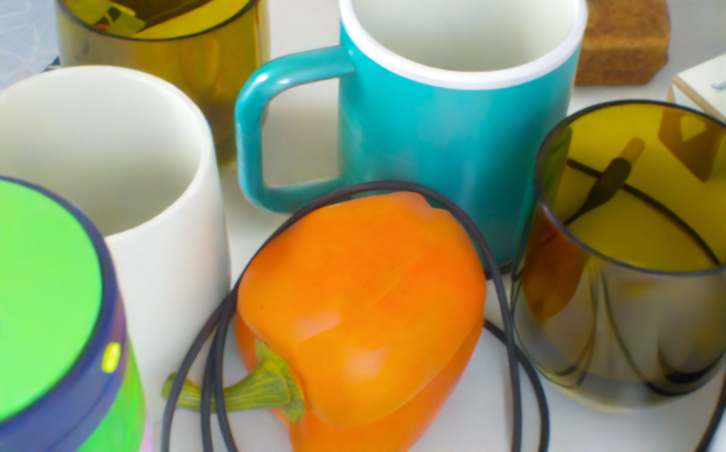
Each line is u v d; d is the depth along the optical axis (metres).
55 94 0.421
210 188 0.393
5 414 0.222
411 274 0.403
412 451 0.441
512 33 0.497
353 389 0.391
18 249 0.241
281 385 0.408
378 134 0.451
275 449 0.441
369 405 0.395
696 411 0.455
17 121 0.419
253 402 0.411
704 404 0.457
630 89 0.566
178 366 0.419
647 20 0.557
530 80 0.425
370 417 0.401
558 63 0.429
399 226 0.409
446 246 0.412
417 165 0.451
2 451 0.223
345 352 0.390
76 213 0.253
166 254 0.383
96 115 0.432
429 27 0.504
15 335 0.229
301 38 0.583
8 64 0.552
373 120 0.449
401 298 0.398
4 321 0.230
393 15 0.492
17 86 0.412
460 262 0.409
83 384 0.230
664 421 0.452
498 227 0.475
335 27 0.589
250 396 0.410
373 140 0.455
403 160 0.452
